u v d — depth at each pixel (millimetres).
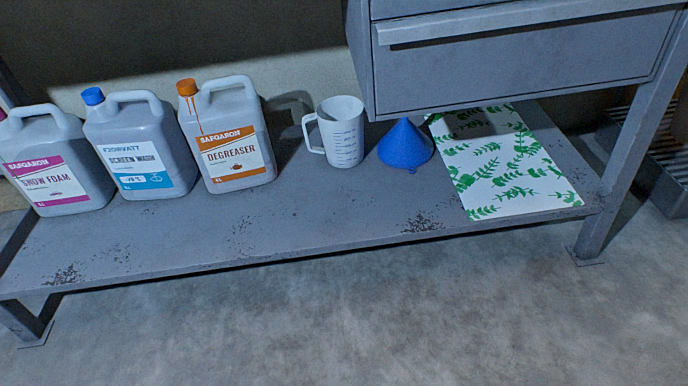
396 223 976
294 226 1002
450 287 1070
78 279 954
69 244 1037
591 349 922
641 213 1176
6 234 1384
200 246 988
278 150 1224
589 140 1419
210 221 1044
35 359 1045
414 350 962
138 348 1037
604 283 1033
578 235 1074
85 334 1081
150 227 1051
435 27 621
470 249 1148
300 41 1176
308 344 999
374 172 1112
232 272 1175
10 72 1111
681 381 858
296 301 1087
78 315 1126
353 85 1281
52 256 1014
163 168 1051
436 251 1155
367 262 1152
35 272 983
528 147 1118
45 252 1026
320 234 976
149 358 1015
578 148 1396
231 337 1033
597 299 1005
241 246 975
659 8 662
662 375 870
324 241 960
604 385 867
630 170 883
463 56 683
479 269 1099
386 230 964
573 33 675
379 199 1038
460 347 956
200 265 952
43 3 1049
